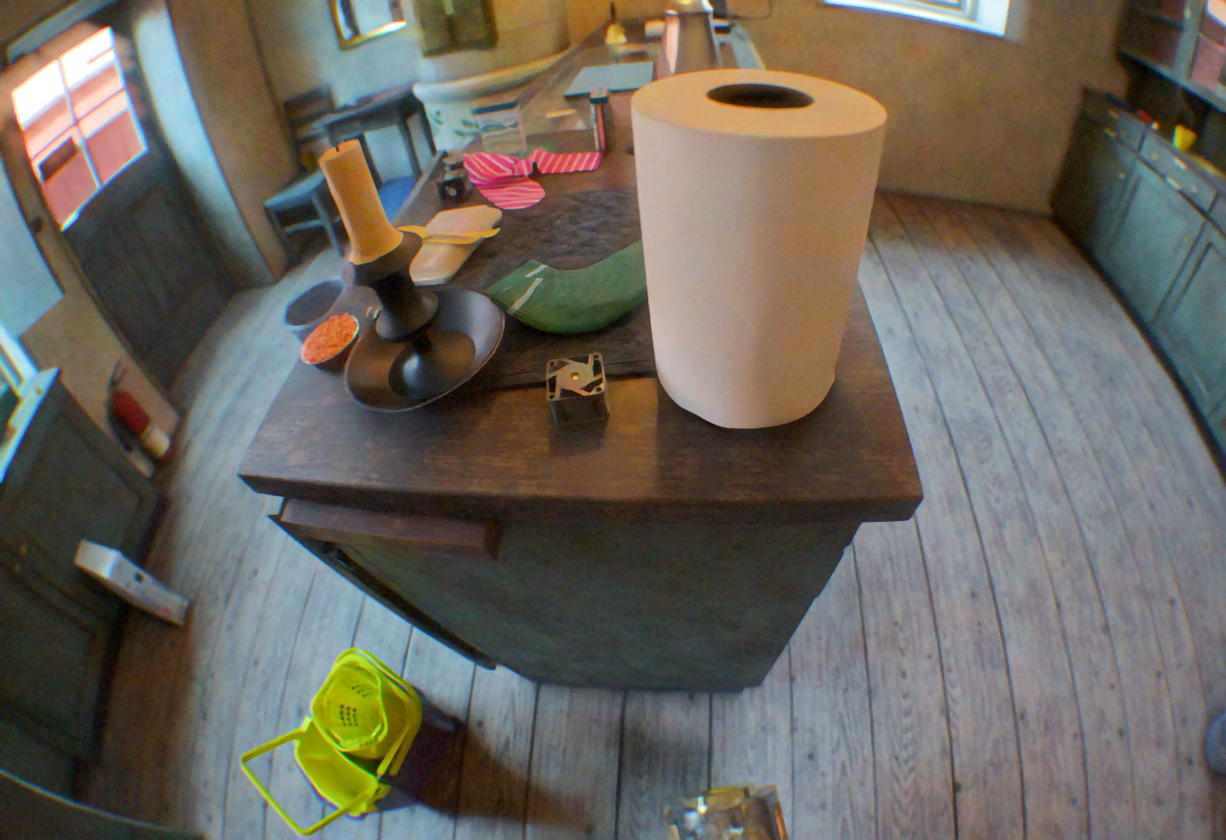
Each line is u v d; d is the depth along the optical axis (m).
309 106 1.964
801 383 0.322
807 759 0.908
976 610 1.091
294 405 0.383
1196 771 0.638
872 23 1.765
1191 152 1.314
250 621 1.062
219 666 0.952
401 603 0.654
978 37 1.714
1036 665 0.973
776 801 0.666
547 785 0.878
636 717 0.985
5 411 0.574
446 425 0.363
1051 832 0.685
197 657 0.952
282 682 0.962
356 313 0.464
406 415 0.371
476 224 0.514
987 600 1.104
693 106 0.223
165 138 1.379
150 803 0.567
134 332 1.466
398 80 1.954
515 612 0.577
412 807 0.791
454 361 0.394
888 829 0.781
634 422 0.360
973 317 1.794
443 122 1.591
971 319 1.786
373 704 0.792
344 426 0.365
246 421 1.567
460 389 0.380
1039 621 1.046
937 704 0.954
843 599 1.145
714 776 0.896
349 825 0.748
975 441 1.421
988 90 1.919
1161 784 0.661
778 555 0.409
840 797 0.844
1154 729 0.773
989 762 0.842
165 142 1.389
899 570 1.181
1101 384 1.556
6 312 0.490
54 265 0.755
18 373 0.705
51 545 0.645
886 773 0.867
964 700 0.951
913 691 0.982
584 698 1.013
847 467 0.330
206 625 1.026
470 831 0.791
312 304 1.677
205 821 0.618
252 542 1.232
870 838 0.773
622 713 0.996
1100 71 1.656
